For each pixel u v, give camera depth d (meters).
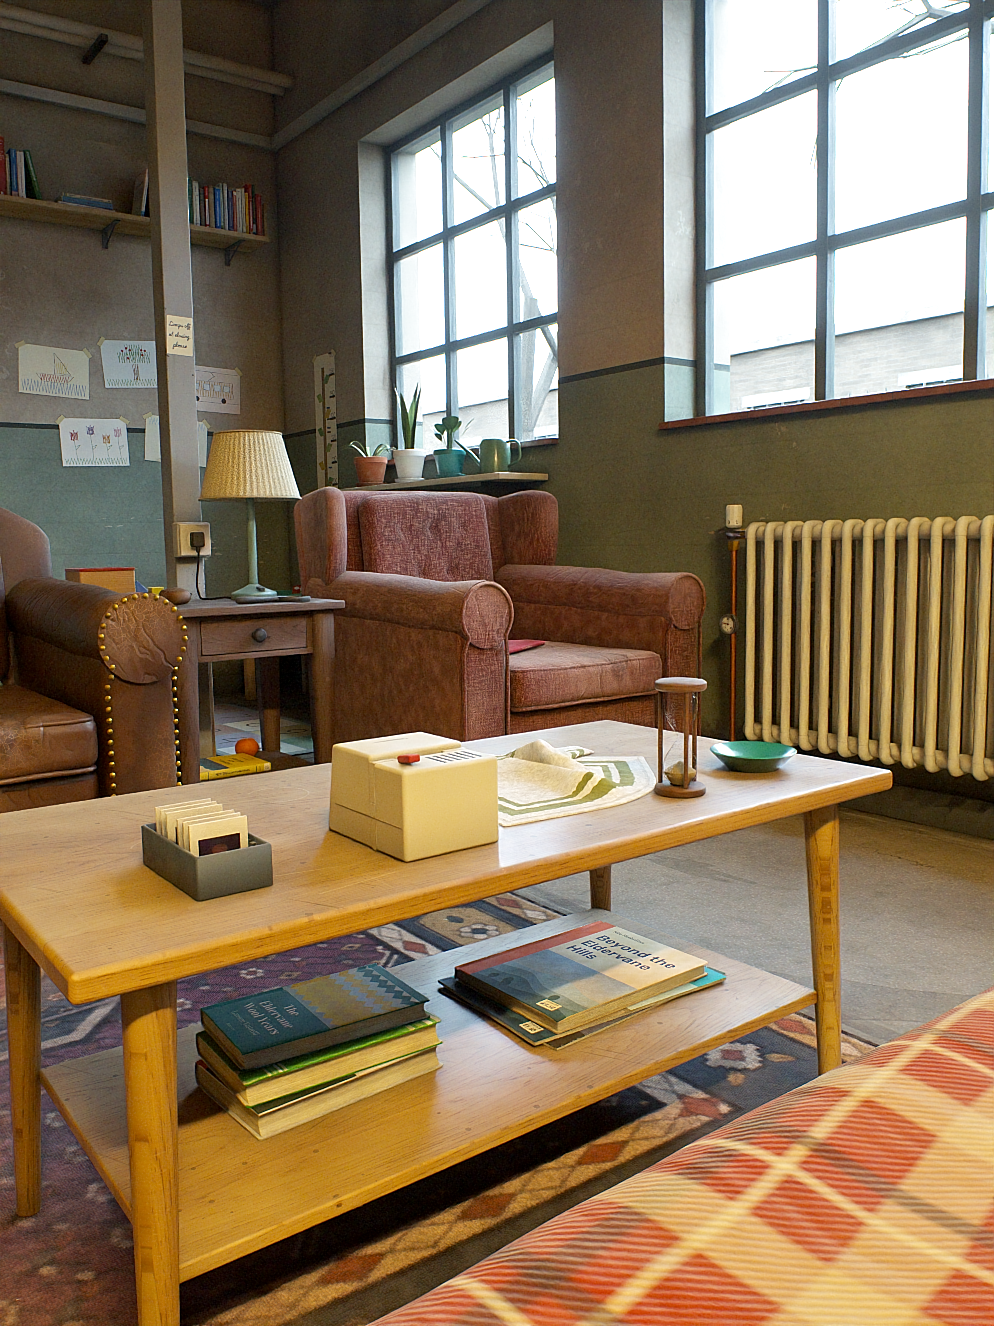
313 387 4.974
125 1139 0.979
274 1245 1.070
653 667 2.811
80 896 0.843
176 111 2.722
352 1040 1.053
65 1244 1.072
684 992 1.270
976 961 1.765
